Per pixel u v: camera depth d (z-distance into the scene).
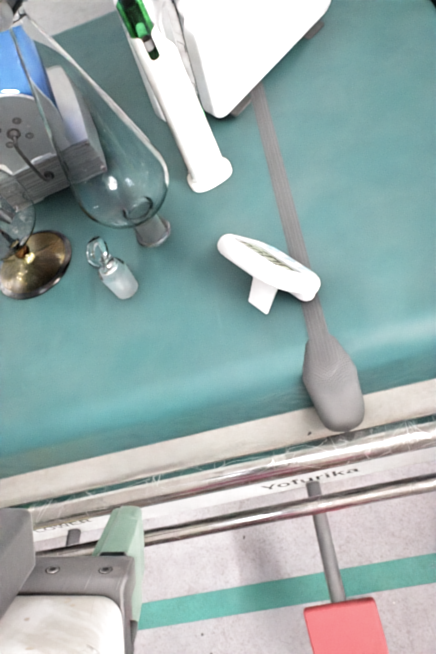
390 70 0.515
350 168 0.475
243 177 0.507
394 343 0.397
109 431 0.451
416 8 0.545
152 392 0.433
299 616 0.878
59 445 0.462
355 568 0.886
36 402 0.458
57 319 0.494
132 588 0.190
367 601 0.687
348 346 0.403
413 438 0.409
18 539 0.174
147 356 0.447
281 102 0.539
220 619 0.911
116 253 0.510
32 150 0.518
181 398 0.429
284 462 0.428
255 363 0.417
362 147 0.482
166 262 0.487
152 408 0.434
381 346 0.398
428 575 0.852
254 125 0.535
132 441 0.474
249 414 0.454
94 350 0.465
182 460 0.499
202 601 0.931
